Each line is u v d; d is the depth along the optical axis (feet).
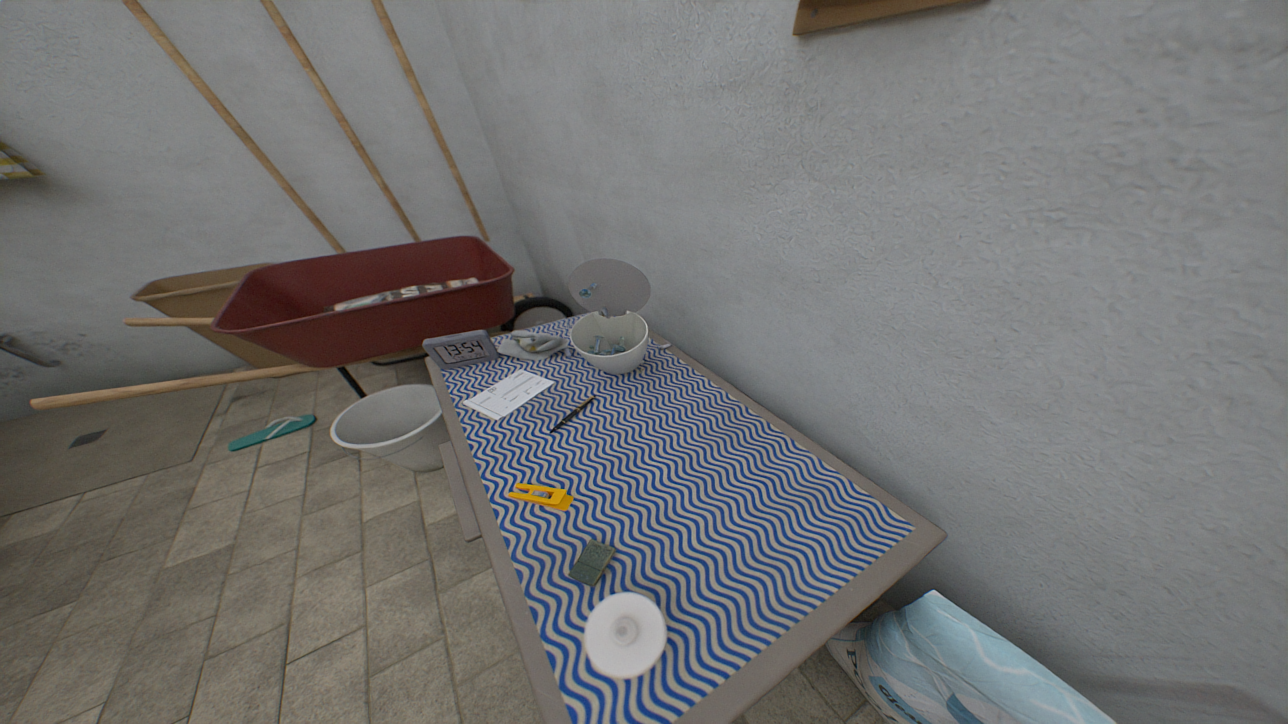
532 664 1.205
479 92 4.240
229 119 3.668
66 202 3.676
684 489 1.741
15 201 3.526
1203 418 0.947
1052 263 1.031
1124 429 1.086
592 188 3.129
